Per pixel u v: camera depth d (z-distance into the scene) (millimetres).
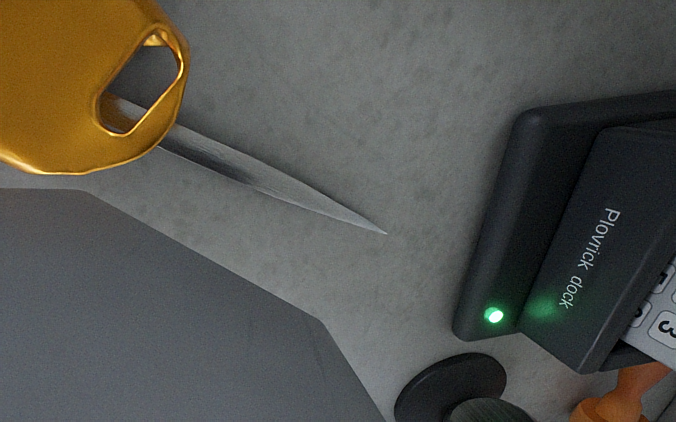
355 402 51
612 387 258
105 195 131
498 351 216
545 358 227
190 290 54
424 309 188
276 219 147
